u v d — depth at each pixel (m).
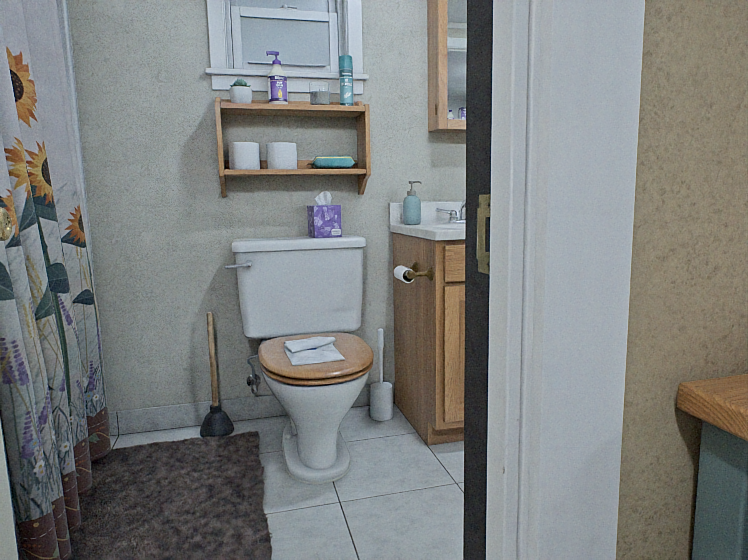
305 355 1.654
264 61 2.121
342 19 2.155
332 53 2.171
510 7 0.304
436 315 1.801
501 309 0.334
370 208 2.236
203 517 1.519
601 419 0.334
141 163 1.992
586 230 0.313
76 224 1.690
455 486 1.678
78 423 1.541
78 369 1.540
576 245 0.313
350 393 1.577
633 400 0.357
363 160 2.084
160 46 1.953
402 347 2.208
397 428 2.111
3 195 1.127
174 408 2.139
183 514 1.529
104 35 1.903
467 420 0.423
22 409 1.125
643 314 0.349
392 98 2.195
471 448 0.418
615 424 0.336
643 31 0.305
